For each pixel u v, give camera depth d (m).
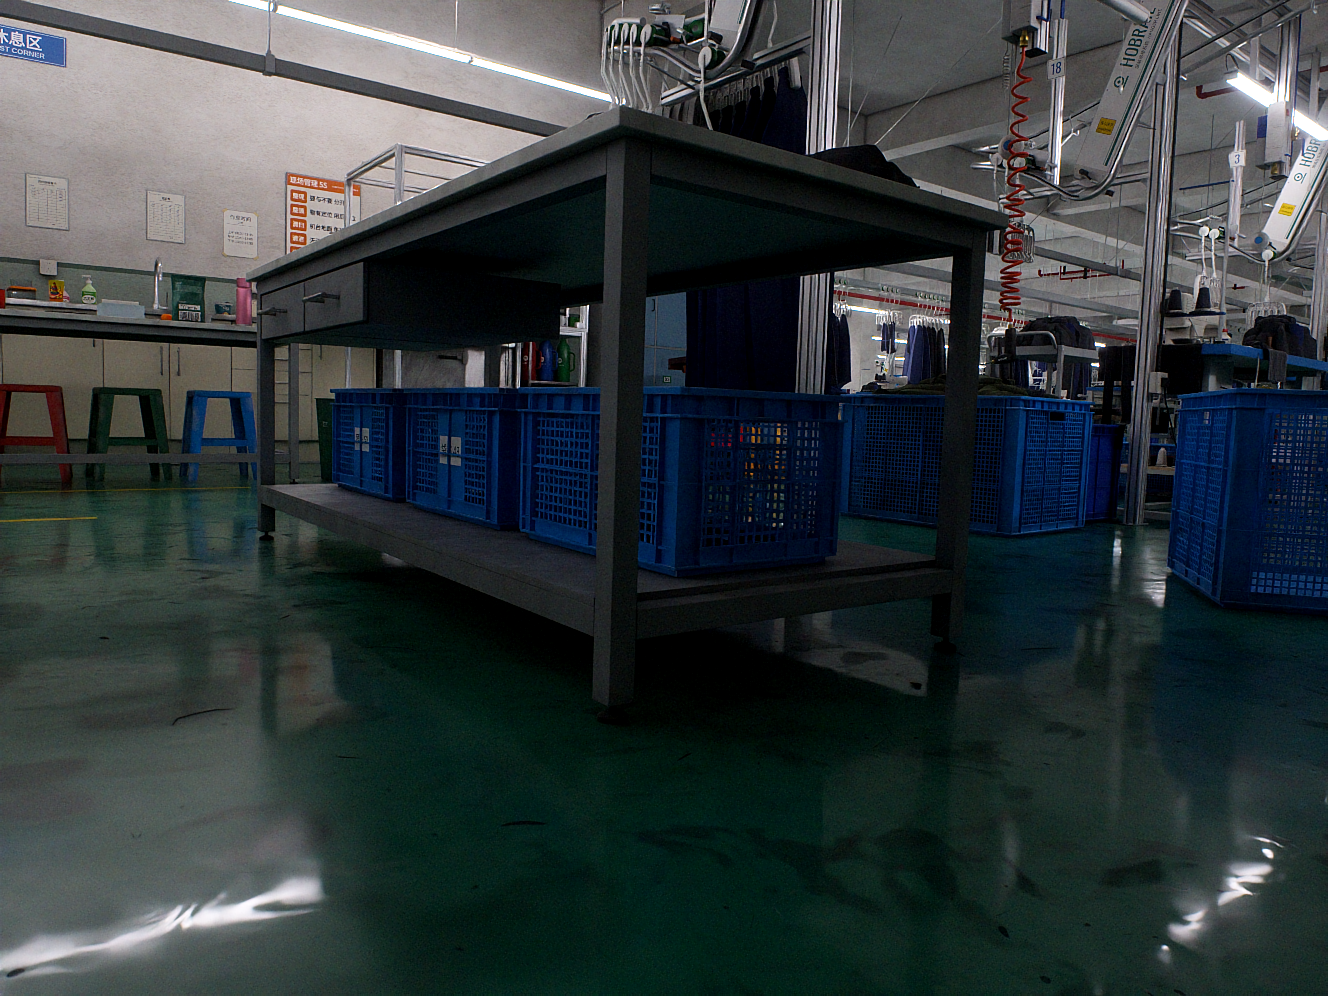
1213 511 2.202
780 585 1.382
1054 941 0.706
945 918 0.736
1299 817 0.944
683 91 3.004
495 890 0.758
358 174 5.541
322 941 0.674
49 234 5.391
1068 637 1.743
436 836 0.850
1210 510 2.220
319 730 1.114
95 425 4.447
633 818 0.905
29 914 0.687
